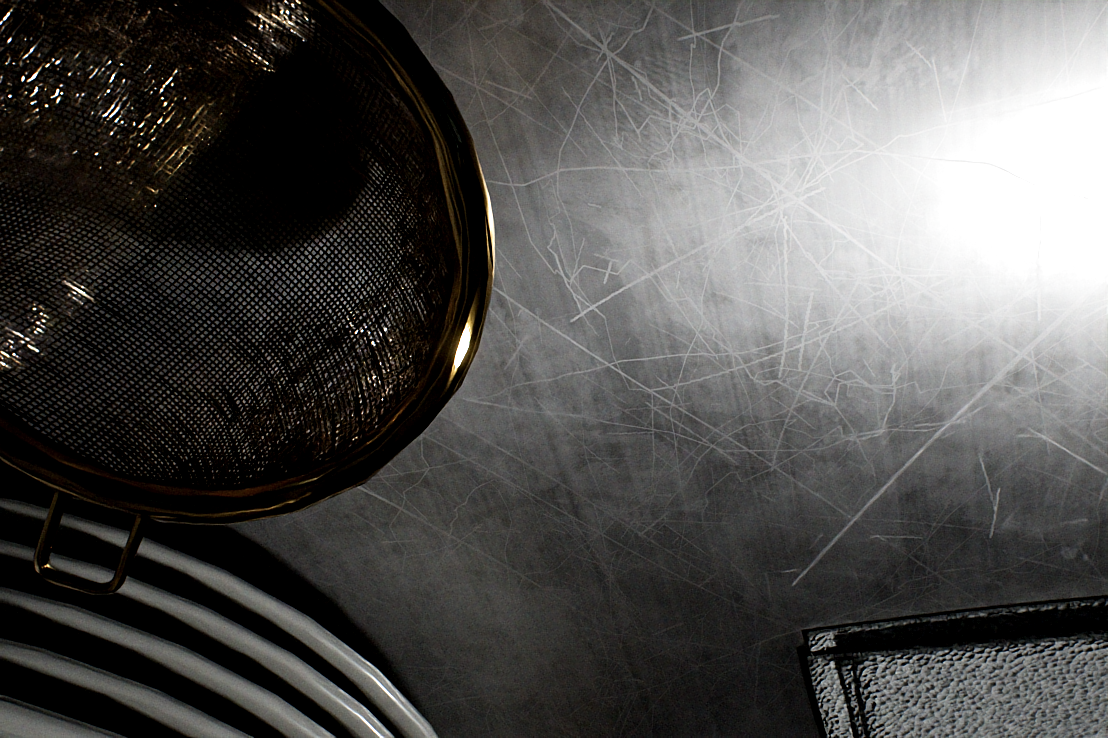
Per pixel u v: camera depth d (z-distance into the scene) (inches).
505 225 7.46
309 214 7.58
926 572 9.05
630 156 7.05
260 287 8.00
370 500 9.24
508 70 6.79
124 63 6.43
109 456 6.05
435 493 9.11
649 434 8.47
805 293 7.55
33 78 6.06
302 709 9.13
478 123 7.03
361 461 5.81
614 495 8.91
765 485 8.67
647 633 9.91
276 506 5.86
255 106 7.13
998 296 7.42
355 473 5.83
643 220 7.33
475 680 10.58
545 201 7.31
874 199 7.07
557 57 6.71
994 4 6.31
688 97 6.78
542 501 9.04
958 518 8.66
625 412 8.36
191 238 7.33
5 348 6.09
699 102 6.79
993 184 6.94
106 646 8.10
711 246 7.39
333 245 7.45
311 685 8.90
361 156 7.13
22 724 7.35
